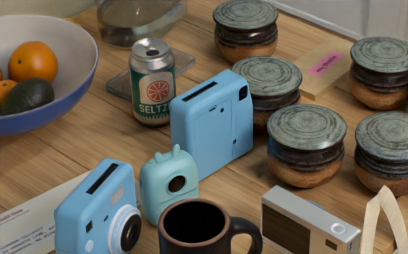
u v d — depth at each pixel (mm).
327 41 1493
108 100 1394
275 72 1276
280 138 1156
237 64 1305
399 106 1353
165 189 1109
